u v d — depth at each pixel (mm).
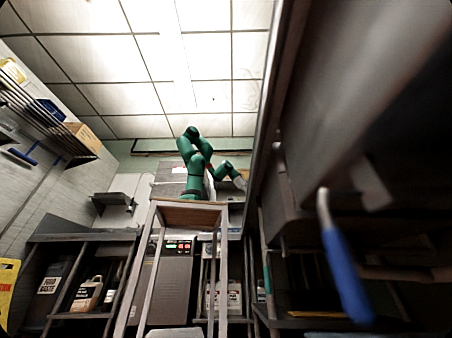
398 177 284
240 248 2380
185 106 2869
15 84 1474
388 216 457
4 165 1652
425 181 294
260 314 826
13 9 1911
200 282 1602
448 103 168
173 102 2889
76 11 1936
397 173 274
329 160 260
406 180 292
